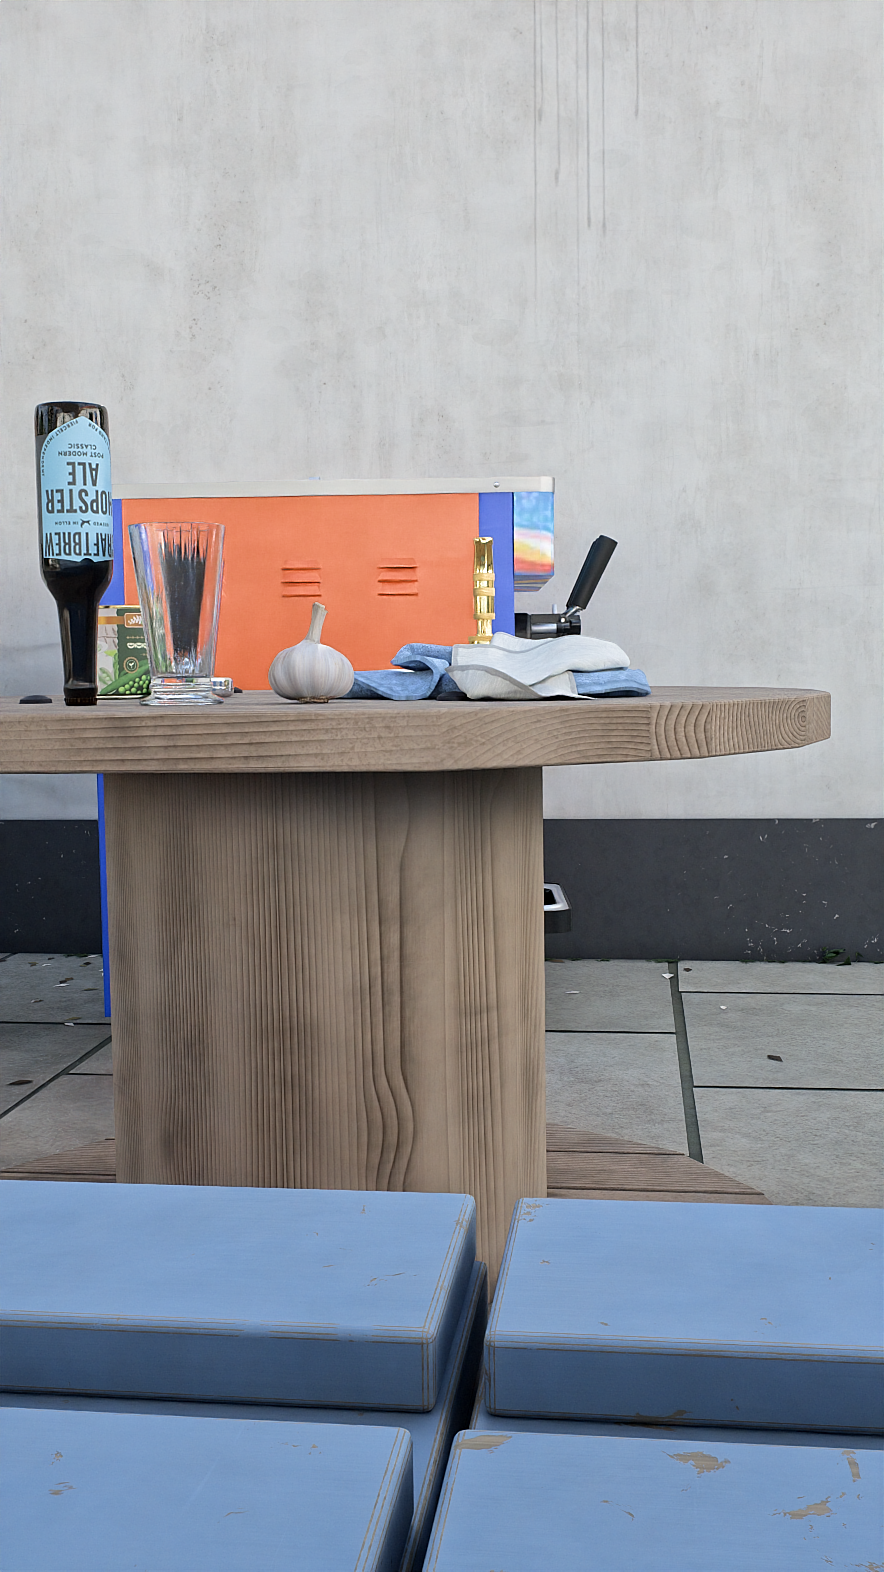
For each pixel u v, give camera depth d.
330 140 2.937
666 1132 1.888
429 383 2.950
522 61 2.879
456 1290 0.407
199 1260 0.408
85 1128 1.939
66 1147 1.863
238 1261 0.407
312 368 2.976
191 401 3.013
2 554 3.088
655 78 2.850
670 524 2.912
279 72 2.939
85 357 3.033
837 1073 2.143
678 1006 2.581
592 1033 2.395
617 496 2.921
